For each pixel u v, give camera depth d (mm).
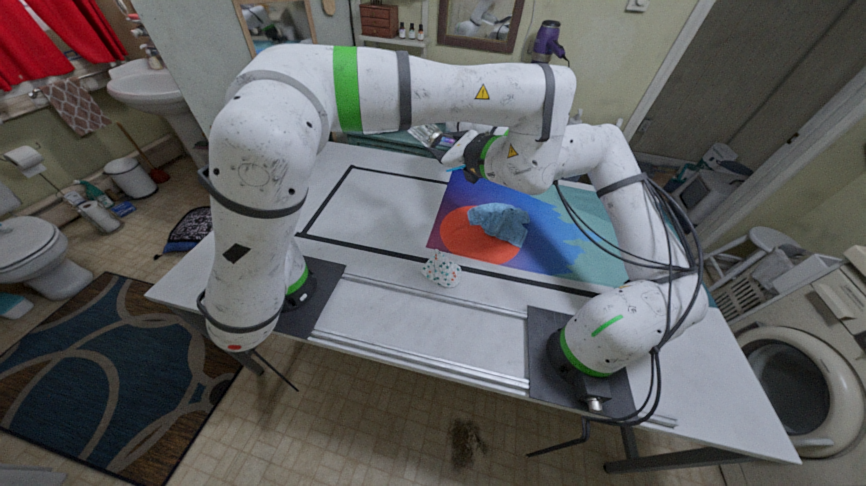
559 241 1037
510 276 916
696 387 702
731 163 2341
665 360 746
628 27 1251
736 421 652
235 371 1370
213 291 424
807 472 913
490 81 439
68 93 1761
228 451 1163
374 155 1389
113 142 2171
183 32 1104
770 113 2292
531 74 447
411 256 953
